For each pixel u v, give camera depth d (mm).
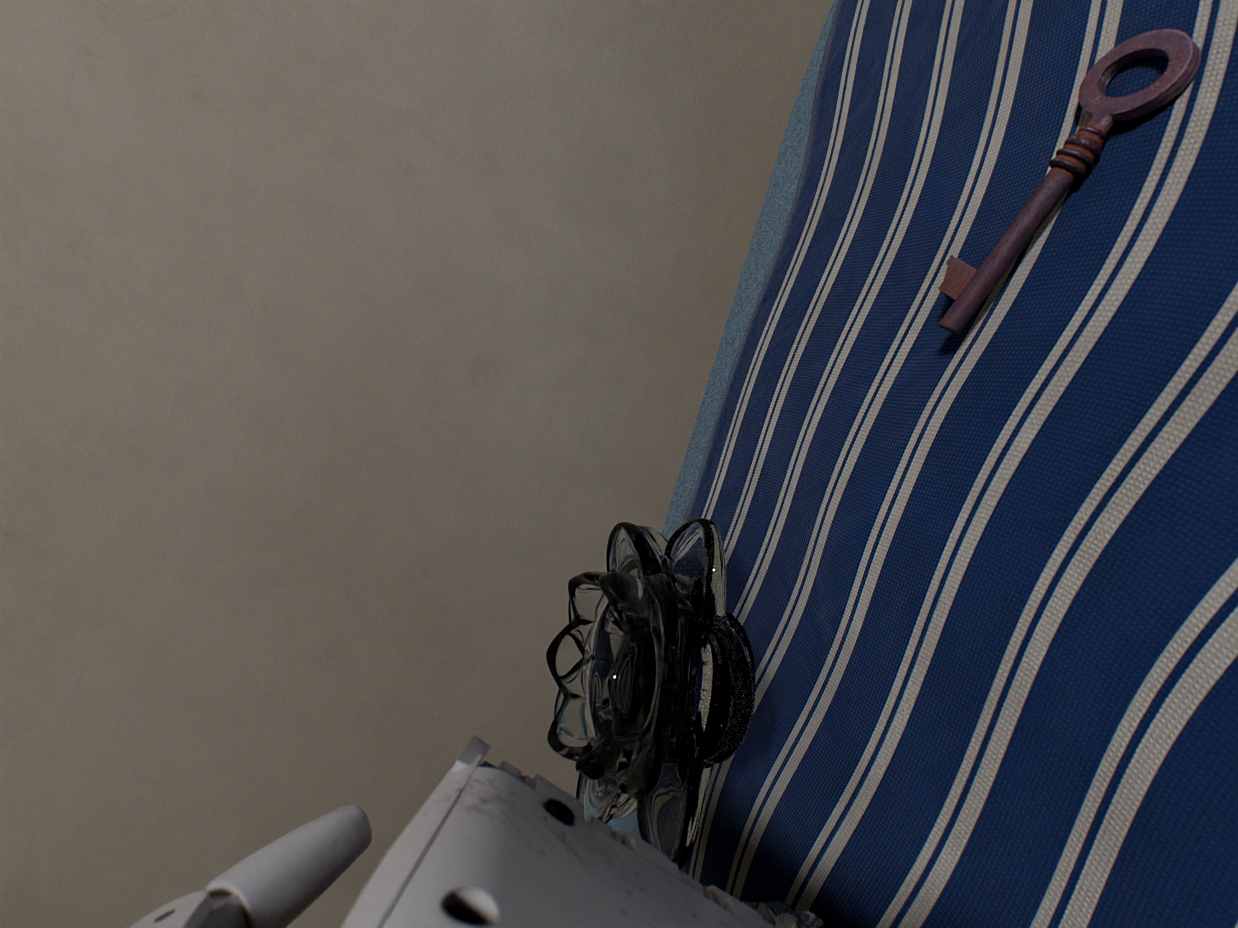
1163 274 148
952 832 168
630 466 431
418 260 357
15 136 292
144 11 295
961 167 212
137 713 375
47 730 363
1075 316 165
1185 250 144
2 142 292
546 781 119
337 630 399
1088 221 167
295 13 312
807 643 235
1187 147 148
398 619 409
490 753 456
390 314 360
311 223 337
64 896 391
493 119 350
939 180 220
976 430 185
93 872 392
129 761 381
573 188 373
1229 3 146
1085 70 177
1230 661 123
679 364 422
